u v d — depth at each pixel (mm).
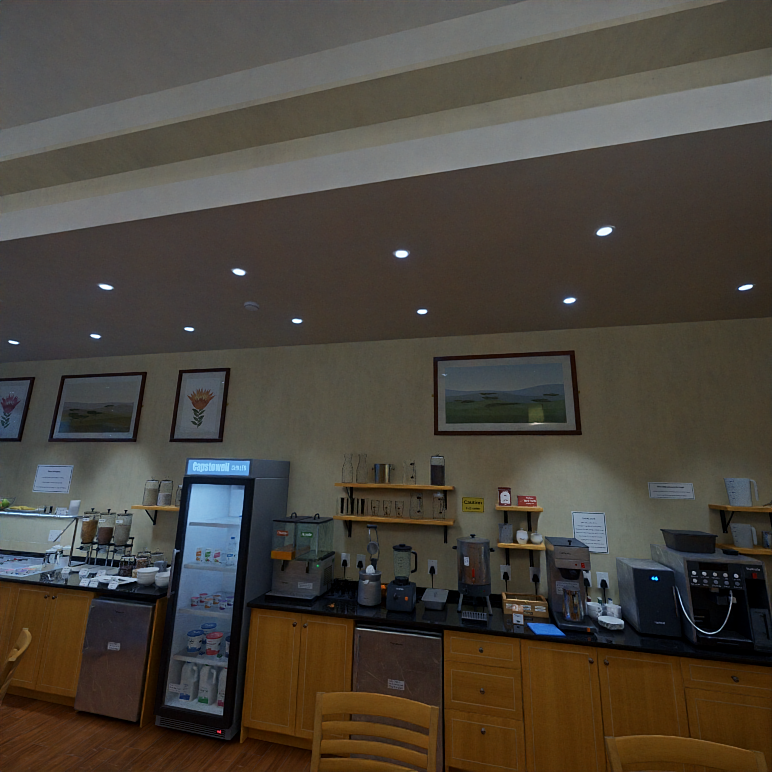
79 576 3542
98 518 4175
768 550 2609
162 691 2900
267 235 2184
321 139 2282
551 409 3332
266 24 1972
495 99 2056
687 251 2243
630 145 1541
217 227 2122
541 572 3097
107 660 3054
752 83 1464
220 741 2778
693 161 1611
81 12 1938
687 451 3042
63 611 3269
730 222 1984
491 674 2498
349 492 3598
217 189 1984
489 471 3351
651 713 2271
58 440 4496
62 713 3052
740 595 2366
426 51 1923
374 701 1637
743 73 1783
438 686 2540
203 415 4132
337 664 2726
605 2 1745
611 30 1727
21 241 2298
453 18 1927
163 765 2540
